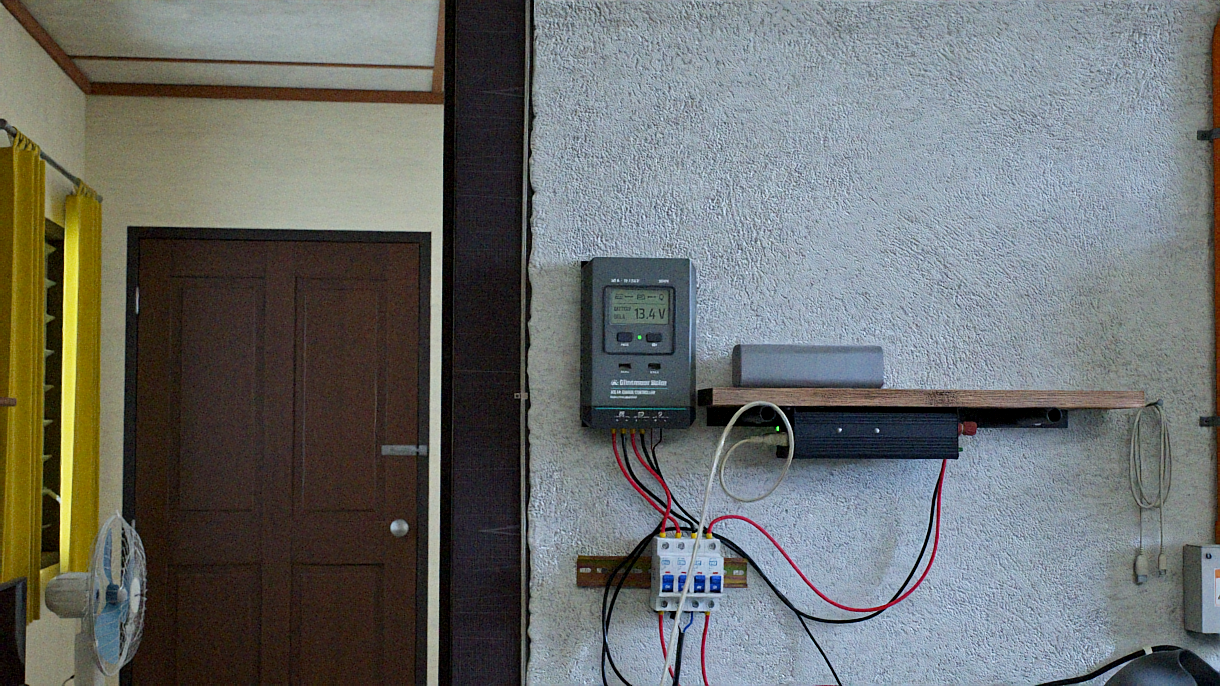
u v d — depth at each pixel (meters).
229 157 6.207
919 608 2.085
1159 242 2.143
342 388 6.222
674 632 1.866
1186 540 2.129
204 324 6.174
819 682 2.067
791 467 2.075
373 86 6.202
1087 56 2.142
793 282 2.086
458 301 2.041
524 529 2.034
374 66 5.830
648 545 2.050
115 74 6.015
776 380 2.000
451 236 2.099
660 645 2.046
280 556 6.163
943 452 1.996
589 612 2.039
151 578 6.105
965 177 2.117
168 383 6.144
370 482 6.219
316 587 6.178
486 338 2.043
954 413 2.001
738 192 2.083
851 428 1.984
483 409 2.038
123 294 6.140
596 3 2.071
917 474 2.093
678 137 2.076
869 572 2.080
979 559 2.098
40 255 4.853
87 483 5.598
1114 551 2.118
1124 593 2.116
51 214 5.580
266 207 6.214
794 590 2.068
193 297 6.174
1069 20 2.142
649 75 2.075
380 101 6.260
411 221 6.274
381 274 6.252
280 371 6.193
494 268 2.048
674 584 1.971
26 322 4.687
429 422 6.248
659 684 2.043
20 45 5.100
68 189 5.861
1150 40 2.153
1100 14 2.147
